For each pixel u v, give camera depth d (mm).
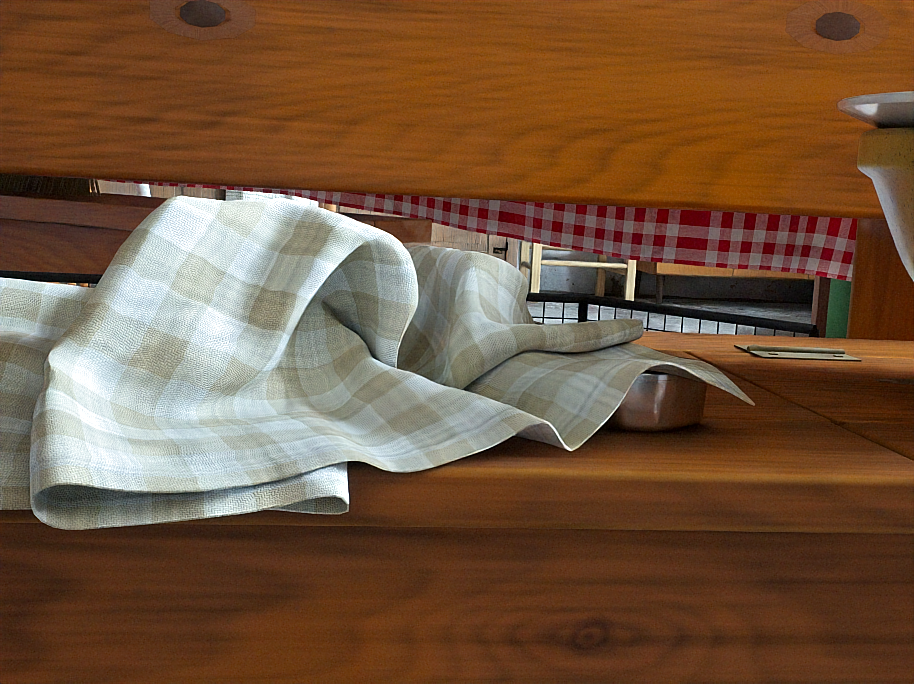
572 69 820
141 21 778
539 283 5201
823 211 858
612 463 464
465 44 808
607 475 454
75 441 413
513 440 494
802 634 497
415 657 476
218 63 788
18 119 775
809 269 1935
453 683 479
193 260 485
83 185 1790
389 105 806
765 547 490
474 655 479
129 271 471
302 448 438
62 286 556
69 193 1776
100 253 1643
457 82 810
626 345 581
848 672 502
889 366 759
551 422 487
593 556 480
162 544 456
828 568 495
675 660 491
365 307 534
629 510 457
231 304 492
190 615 461
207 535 458
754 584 491
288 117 798
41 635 454
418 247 669
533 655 482
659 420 519
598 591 483
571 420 482
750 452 497
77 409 437
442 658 477
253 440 447
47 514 402
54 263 1684
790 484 464
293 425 467
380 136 808
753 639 494
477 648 479
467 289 554
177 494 416
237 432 457
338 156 806
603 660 487
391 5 798
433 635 475
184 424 469
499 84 814
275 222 508
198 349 479
